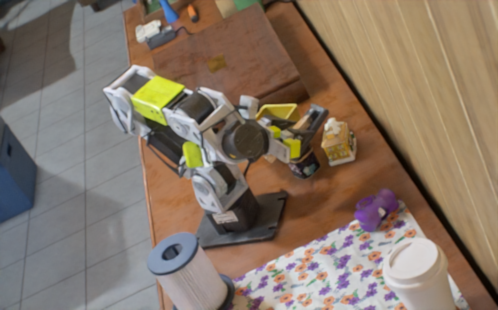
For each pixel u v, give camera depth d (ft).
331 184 5.130
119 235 11.353
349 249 4.580
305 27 7.056
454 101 2.765
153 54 7.423
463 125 2.814
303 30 7.027
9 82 18.205
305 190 5.196
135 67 4.970
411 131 4.201
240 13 7.319
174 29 8.303
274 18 7.478
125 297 10.175
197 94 4.577
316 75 6.309
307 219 4.955
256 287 4.659
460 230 4.210
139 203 11.798
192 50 7.122
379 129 5.818
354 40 4.694
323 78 6.227
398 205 4.629
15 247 12.311
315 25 6.862
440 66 2.710
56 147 14.485
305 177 5.273
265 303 4.522
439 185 4.159
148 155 6.439
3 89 18.011
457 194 3.713
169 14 8.449
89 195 12.609
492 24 1.907
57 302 10.712
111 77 15.946
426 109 3.408
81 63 17.240
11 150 13.324
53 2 21.684
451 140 3.186
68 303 10.590
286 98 6.042
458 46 2.333
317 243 4.736
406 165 5.228
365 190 4.939
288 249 4.808
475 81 2.338
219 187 4.855
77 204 12.545
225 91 6.244
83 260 11.240
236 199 5.035
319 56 6.532
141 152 6.540
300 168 5.234
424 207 4.595
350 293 4.306
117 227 11.539
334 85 6.075
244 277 4.773
